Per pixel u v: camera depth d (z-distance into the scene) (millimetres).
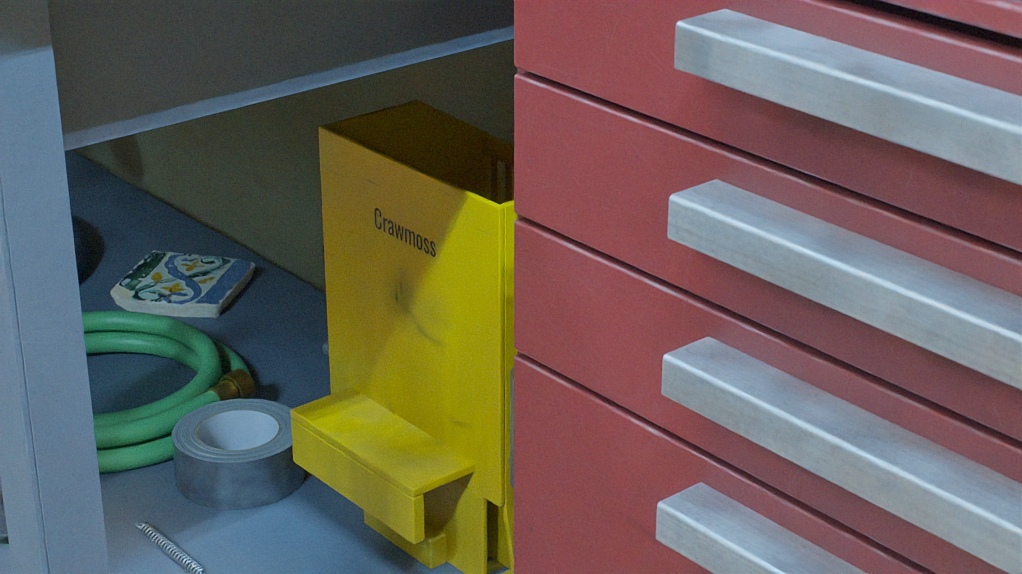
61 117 1071
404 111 1632
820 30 858
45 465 1088
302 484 1732
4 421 1090
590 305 1048
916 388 872
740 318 960
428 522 1616
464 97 1876
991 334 785
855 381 902
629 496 1068
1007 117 756
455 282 1483
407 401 1589
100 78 1080
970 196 816
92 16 1063
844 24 845
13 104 998
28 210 1025
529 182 1060
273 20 1147
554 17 1003
